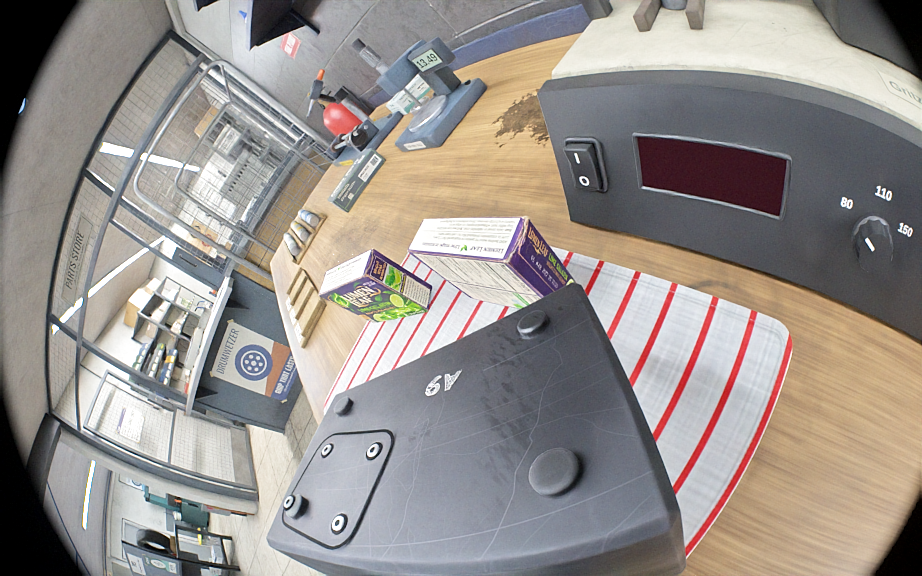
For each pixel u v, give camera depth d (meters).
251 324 1.857
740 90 0.077
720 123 0.094
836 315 0.083
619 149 0.147
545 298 0.065
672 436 0.121
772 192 0.091
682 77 0.098
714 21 0.092
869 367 0.056
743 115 0.083
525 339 0.057
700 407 0.119
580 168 0.169
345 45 0.709
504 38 0.466
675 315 0.148
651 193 0.150
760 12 0.072
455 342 0.071
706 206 0.127
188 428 2.161
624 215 0.175
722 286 0.138
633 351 0.155
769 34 0.066
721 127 0.095
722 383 0.117
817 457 0.064
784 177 0.082
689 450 0.112
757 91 0.071
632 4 0.147
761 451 0.089
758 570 0.053
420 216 0.367
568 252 0.212
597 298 0.184
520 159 0.301
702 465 0.104
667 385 0.135
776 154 0.079
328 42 0.716
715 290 0.140
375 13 0.536
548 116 0.166
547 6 0.370
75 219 0.714
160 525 2.105
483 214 0.294
